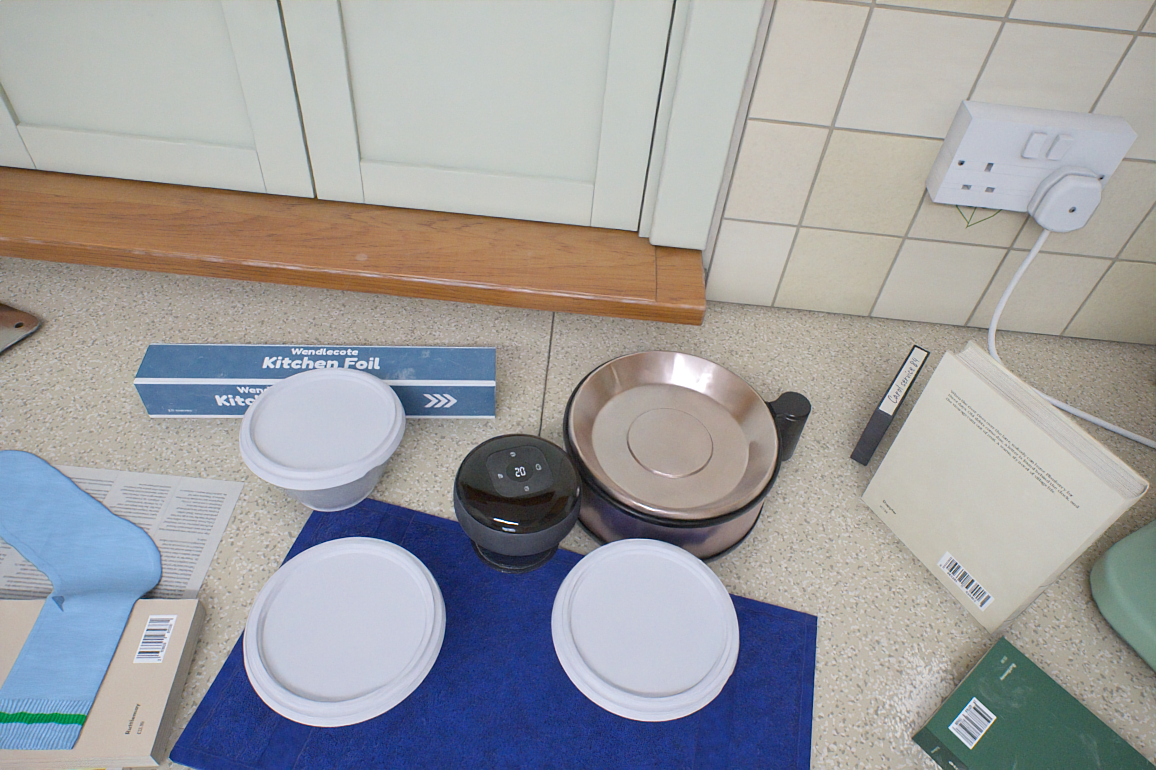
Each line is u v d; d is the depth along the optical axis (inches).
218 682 21.94
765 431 26.61
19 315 30.48
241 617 23.43
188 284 32.99
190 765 20.46
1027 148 27.31
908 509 26.41
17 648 21.44
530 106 29.62
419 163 31.63
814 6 25.74
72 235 30.08
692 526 23.88
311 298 33.04
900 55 26.72
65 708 20.42
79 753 19.82
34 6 27.94
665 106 28.77
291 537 25.38
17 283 32.18
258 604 20.45
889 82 27.42
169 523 25.31
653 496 25.24
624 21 26.85
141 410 28.33
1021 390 22.28
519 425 29.33
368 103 29.88
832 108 28.22
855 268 33.27
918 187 30.32
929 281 33.54
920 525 26.17
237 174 32.09
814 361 32.98
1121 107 27.62
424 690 22.26
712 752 21.76
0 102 30.35
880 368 33.03
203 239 30.57
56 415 27.87
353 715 18.93
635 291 30.60
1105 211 30.64
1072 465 20.64
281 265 30.17
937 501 25.16
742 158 29.85
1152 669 24.74
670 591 22.00
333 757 20.87
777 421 27.31
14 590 23.39
